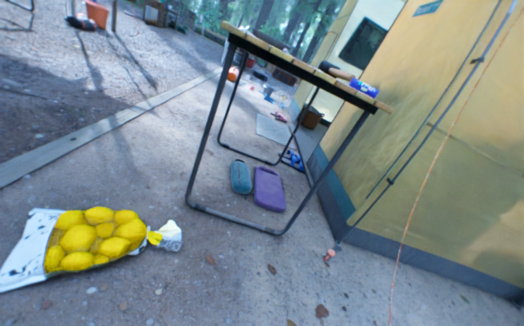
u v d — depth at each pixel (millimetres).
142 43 3109
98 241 597
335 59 3138
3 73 1140
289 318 699
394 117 1057
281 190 1280
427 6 1106
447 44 904
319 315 754
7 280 482
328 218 1281
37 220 611
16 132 853
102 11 2680
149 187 905
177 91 2028
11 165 725
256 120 2333
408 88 1036
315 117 2963
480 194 1060
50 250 538
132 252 643
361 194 1077
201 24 9909
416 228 1149
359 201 1079
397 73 1150
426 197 1047
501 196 1072
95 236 613
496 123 907
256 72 5264
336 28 2583
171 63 2864
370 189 1029
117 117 1236
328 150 1597
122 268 614
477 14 813
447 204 1078
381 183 979
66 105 1139
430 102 874
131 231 658
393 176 965
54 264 525
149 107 1510
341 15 2594
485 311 1204
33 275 508
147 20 4743
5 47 1369
